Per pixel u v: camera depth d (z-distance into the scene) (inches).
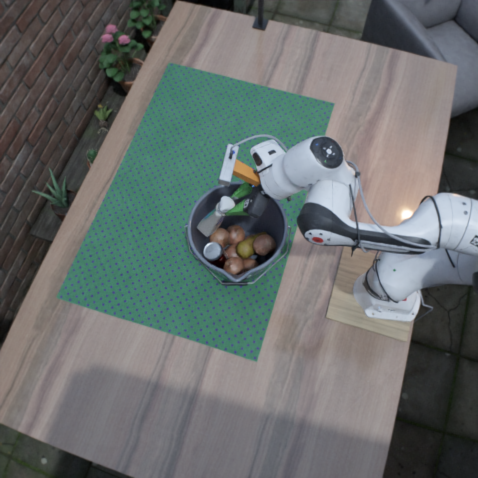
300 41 81.09
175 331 62.24
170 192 70.18
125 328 62.52
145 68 79.26
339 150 35.55
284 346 61.34
